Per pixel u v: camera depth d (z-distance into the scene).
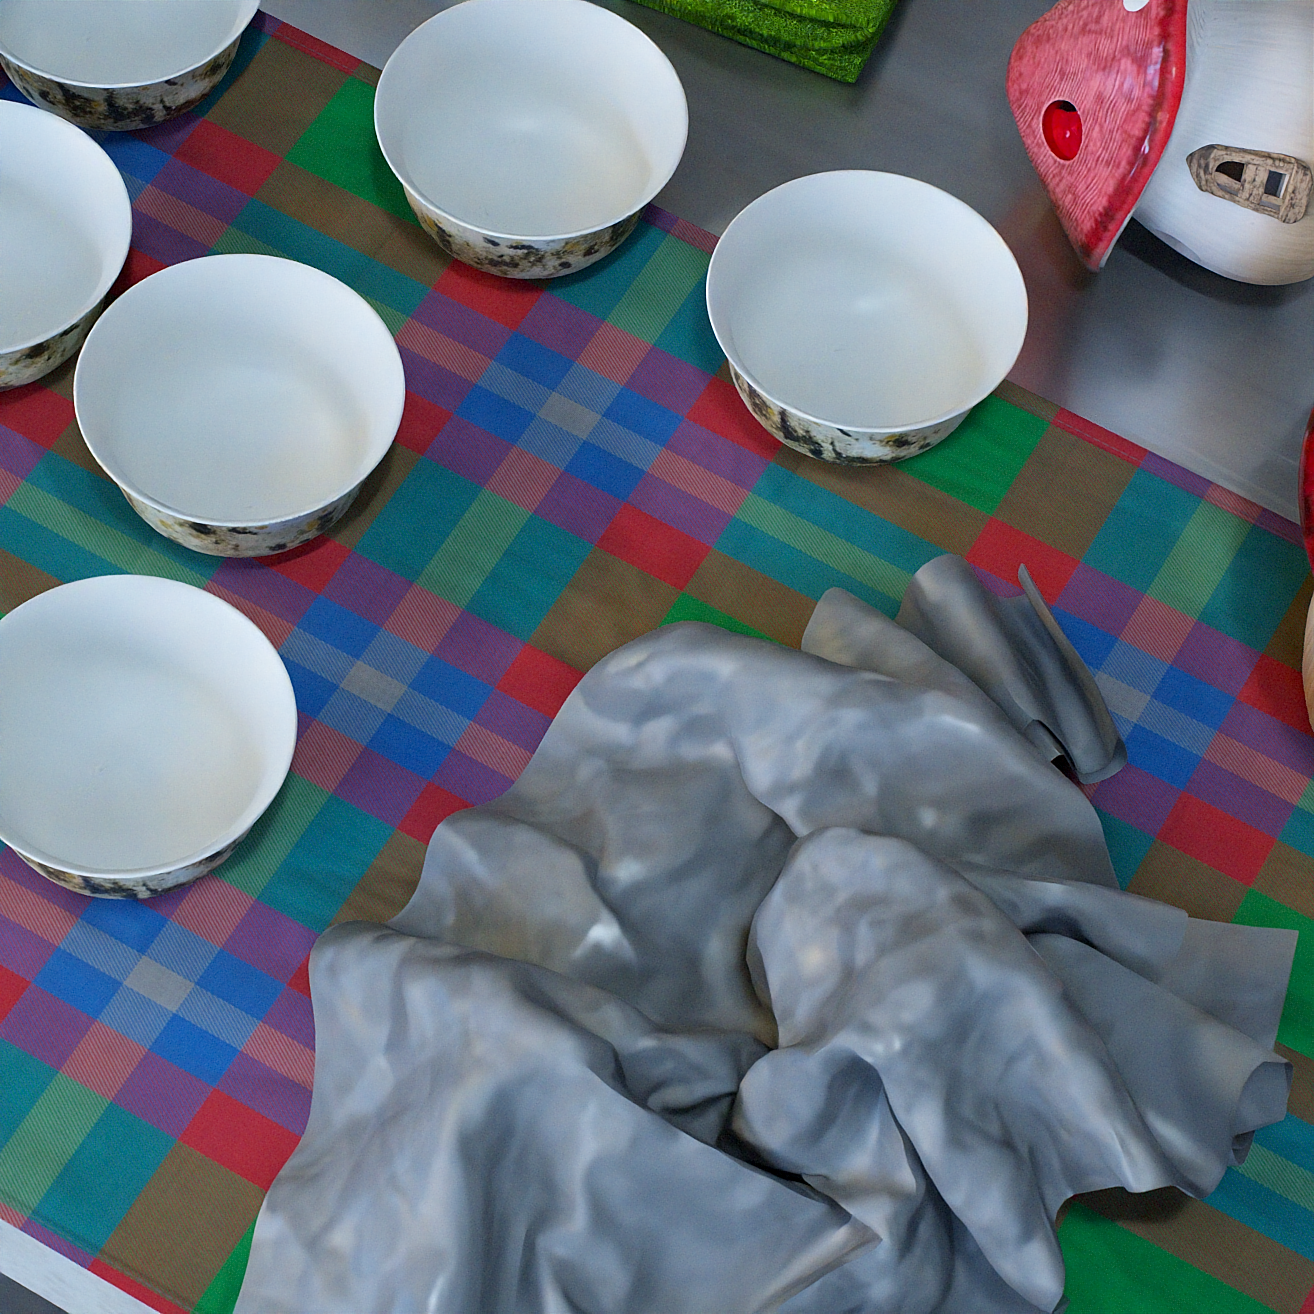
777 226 1.029
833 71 1.103
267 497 1.015
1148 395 1.054
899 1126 0.880
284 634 1.001
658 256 1.069
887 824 0.945
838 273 1.049
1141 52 1.003
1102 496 1.034
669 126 1.040
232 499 1.014
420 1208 0.878
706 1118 0.915
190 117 1.087
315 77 1.097
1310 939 0.968
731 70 1.106
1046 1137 0.875
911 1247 0.870
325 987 0.927
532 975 0.895
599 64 1.061
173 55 1.089
